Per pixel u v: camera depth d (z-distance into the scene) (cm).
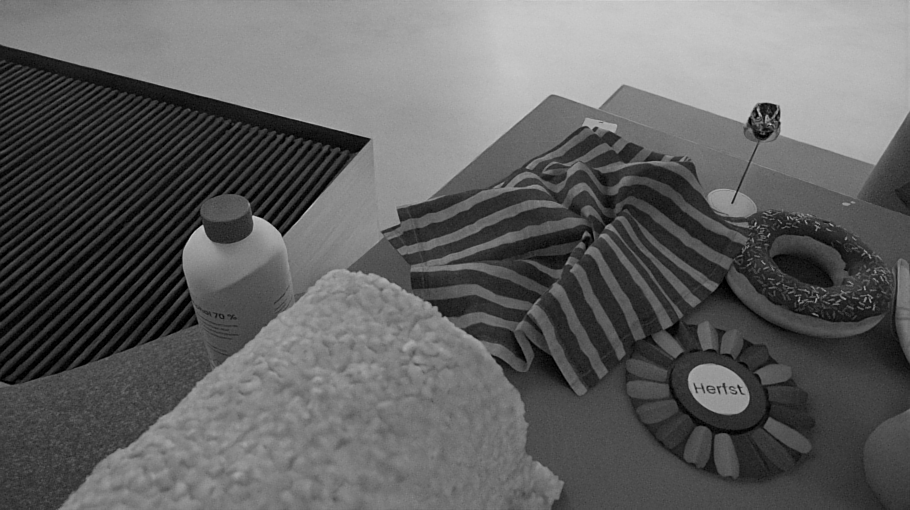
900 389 36.0
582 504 30.1
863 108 227.4
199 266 49.3
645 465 31.8
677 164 43.0
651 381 35.4
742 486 31.1
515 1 291.4
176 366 67.4
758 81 240.3
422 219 43.7
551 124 56.6
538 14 280.7
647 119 213.4
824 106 227.3
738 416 33.5
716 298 40.9
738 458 32.0
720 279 40.7
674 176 43.2
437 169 186.8
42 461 57.2
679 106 221.4
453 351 26.5
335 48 245.6
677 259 42.4
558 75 236.4
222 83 220.8
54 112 131.4
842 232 41.7
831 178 191.4
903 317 37.4
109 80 141.8
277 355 25.8
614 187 45.9
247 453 22.2
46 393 63.1
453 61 241.4
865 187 88.6
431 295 38.0
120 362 67.8
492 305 36.9
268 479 21.4
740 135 208.3
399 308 27.6
